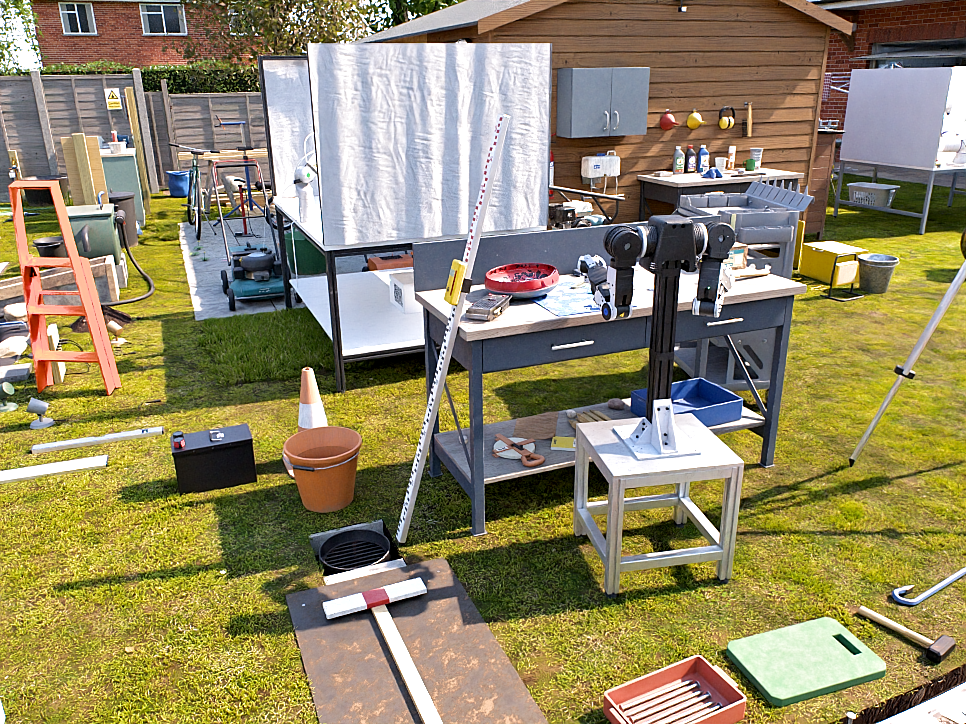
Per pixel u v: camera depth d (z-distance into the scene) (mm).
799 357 4803
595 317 2854
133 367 4841
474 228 2660
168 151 12630
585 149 6534
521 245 3293
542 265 3181
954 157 8343
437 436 3360
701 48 6637
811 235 8409
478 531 3001
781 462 3515
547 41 6116
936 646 2323
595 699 2197
